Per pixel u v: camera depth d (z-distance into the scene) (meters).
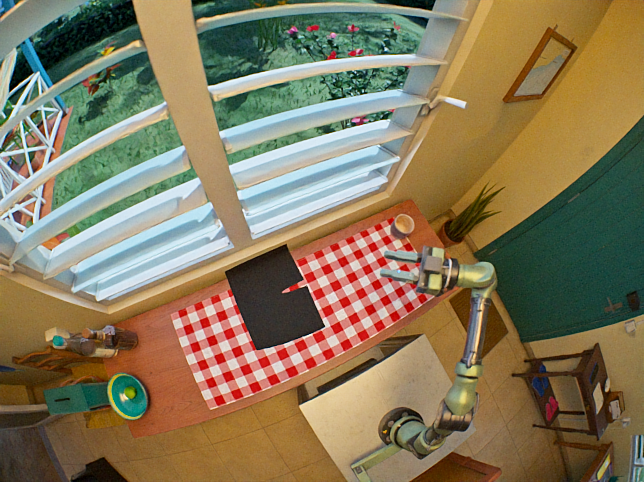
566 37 0.477
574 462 0.860
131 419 0.554
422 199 1.345
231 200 0.607
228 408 0.692
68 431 0.937
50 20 0.133
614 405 0.610
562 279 1.219
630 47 0.326
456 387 0.400
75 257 0.437
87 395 0.698
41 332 0.533
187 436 1.206
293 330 0.839
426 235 1.056
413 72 0.634
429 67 0.530
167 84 0.286
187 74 0.290
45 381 1.046
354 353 0.822
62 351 0.672
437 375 0.844
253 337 0.814
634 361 0.592
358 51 1.532
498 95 0.685
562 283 1.223
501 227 1.654
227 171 0.513
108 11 3.483
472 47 0.431
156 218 0.505
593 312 0.980
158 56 0.243
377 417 0.762
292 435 1.312
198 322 0.814
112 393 0.595
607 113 0.638
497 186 1.569
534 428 1.279
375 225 1.052
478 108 0.709
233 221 0.694
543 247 1.332
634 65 0.358
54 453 0.749
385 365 0.857
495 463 1.161
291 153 0.644
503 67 0.543
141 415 0.572
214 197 0.564
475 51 0.446
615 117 0.600
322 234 1.046
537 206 1.299
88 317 0.646
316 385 1.364
